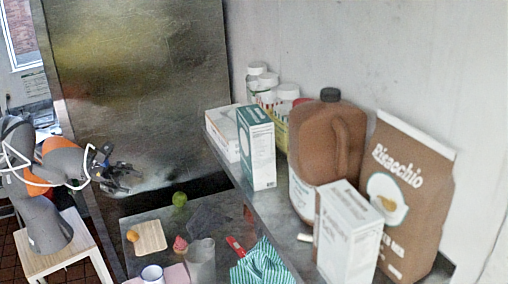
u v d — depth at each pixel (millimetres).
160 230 1621
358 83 854
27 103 2888
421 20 620
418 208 586
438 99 631
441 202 575
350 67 868
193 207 1759
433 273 693
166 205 1875
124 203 1778
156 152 1726
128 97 1562
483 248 589
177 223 1663
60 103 1460
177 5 1470
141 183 1766
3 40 2588
